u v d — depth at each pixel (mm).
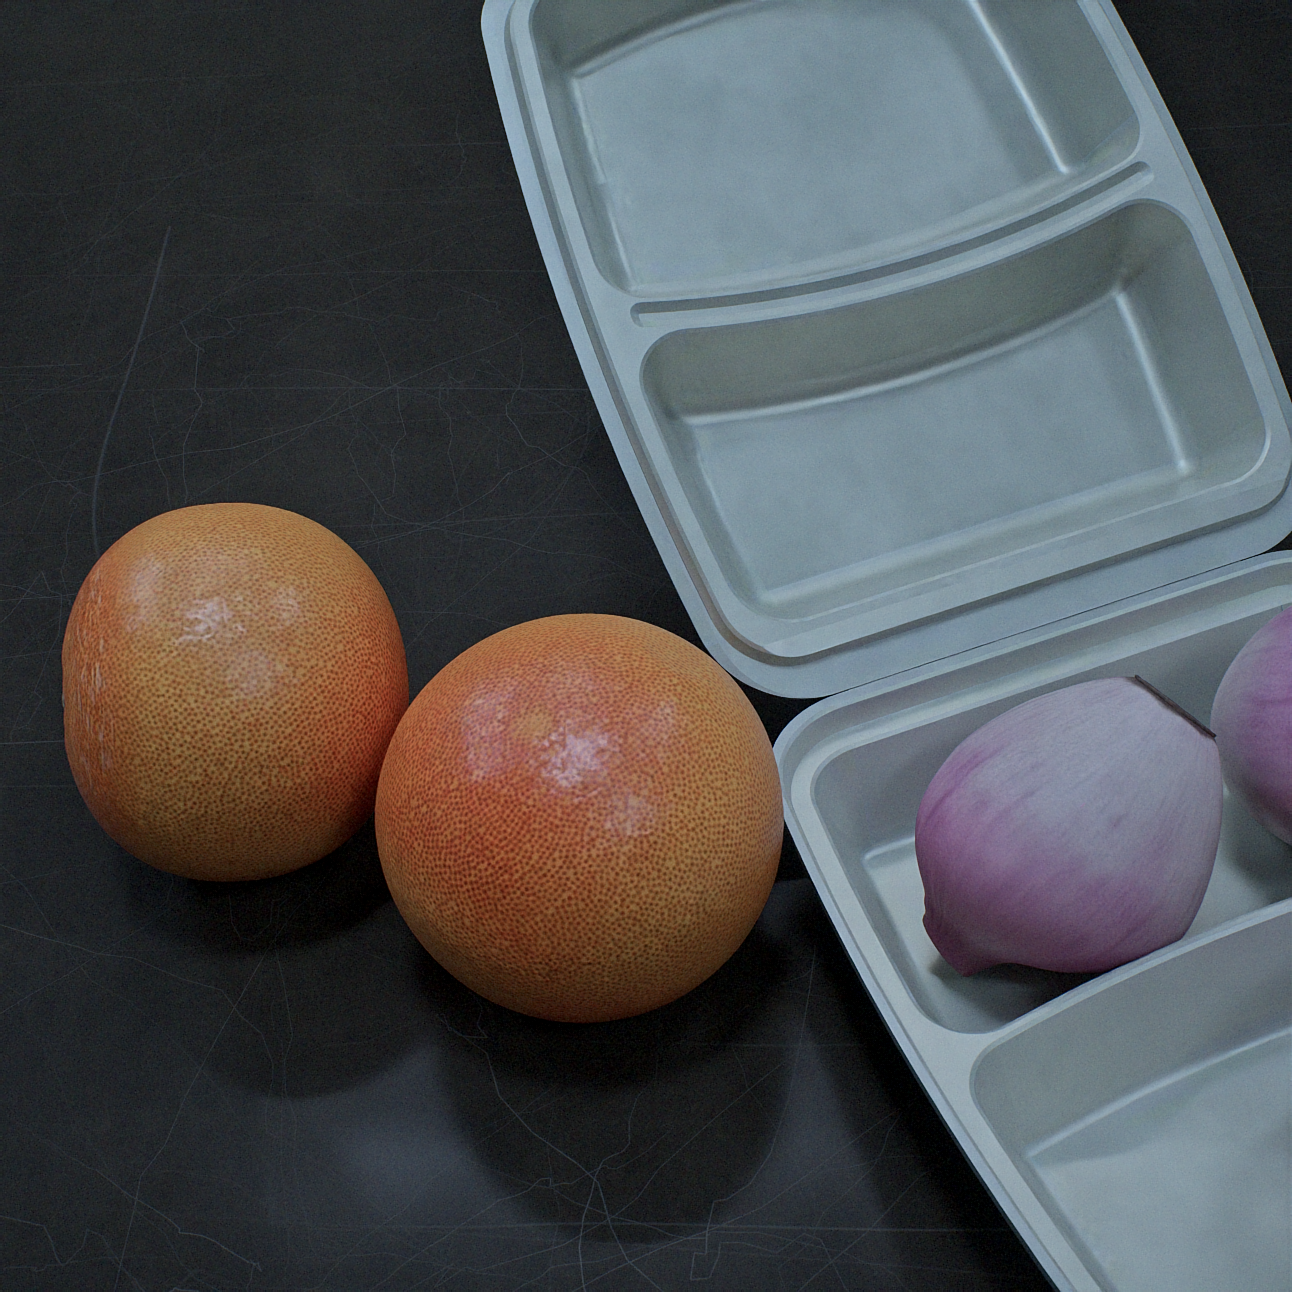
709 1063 504
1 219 845
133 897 562
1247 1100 479
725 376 574
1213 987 483
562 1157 488
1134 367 601
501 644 492
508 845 461
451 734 476
